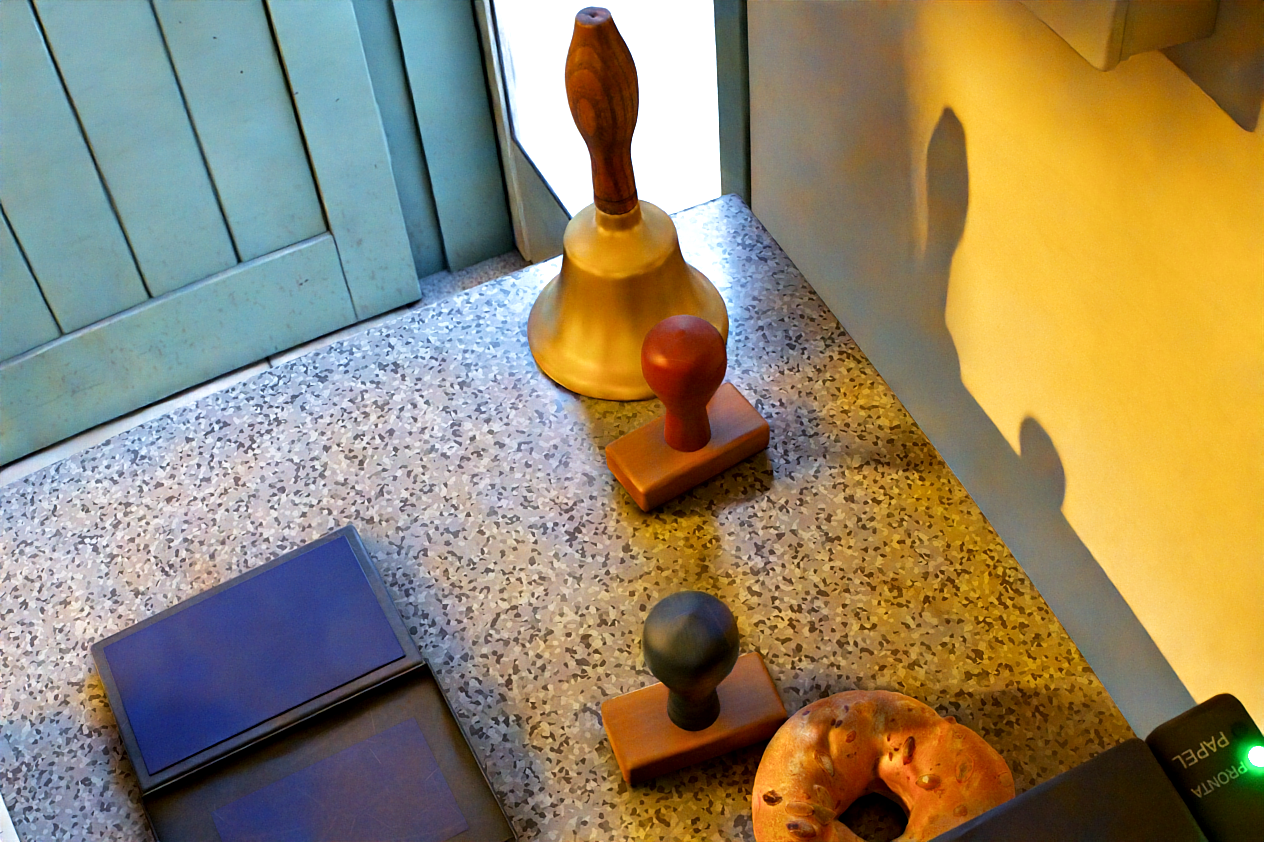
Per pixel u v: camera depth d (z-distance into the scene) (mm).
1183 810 359
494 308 637
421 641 560
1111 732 510
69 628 582
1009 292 549
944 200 564
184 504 605
